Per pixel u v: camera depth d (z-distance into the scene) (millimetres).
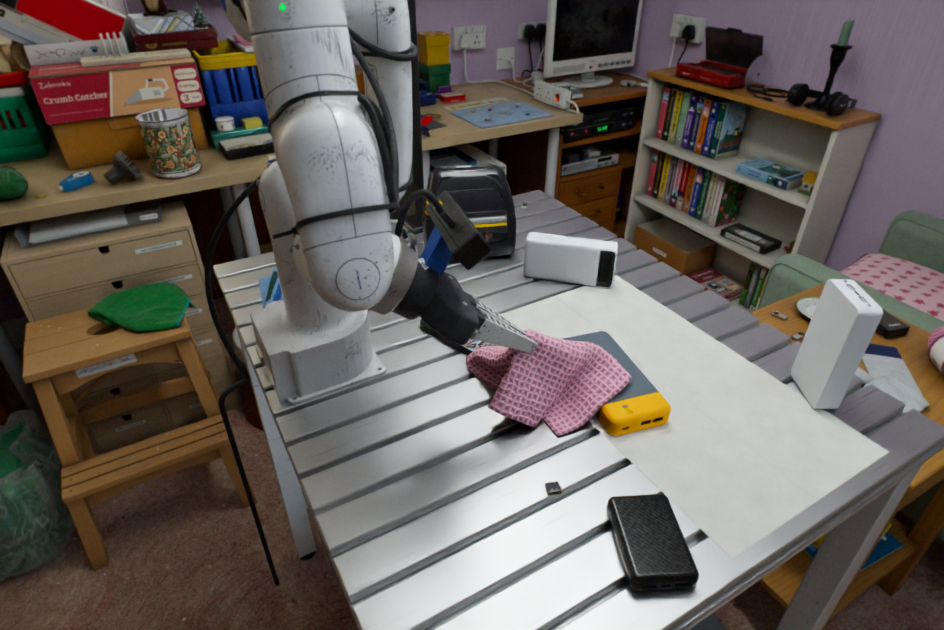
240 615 1331
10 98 1599
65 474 1349
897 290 1489
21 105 1619
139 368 1667
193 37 1723
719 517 596
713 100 2126
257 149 1708
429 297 580
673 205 2427
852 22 1689
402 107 631
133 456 1394
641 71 2591
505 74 2599
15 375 1626
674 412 723
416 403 736
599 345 793
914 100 1713
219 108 1749
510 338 648
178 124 1506
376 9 562
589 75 2464
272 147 1729
